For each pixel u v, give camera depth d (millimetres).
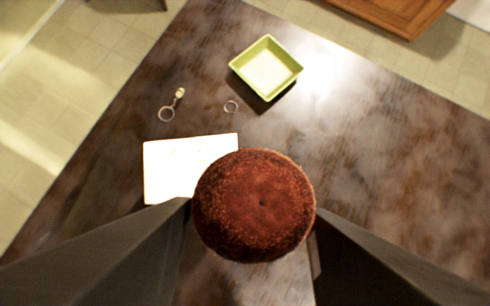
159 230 62
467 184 352
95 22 1513
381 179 351
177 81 379
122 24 1514
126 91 373
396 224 336
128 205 334
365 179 350
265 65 383
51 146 1321
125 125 360
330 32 1536
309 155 356
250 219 74
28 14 1518
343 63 394
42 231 323
